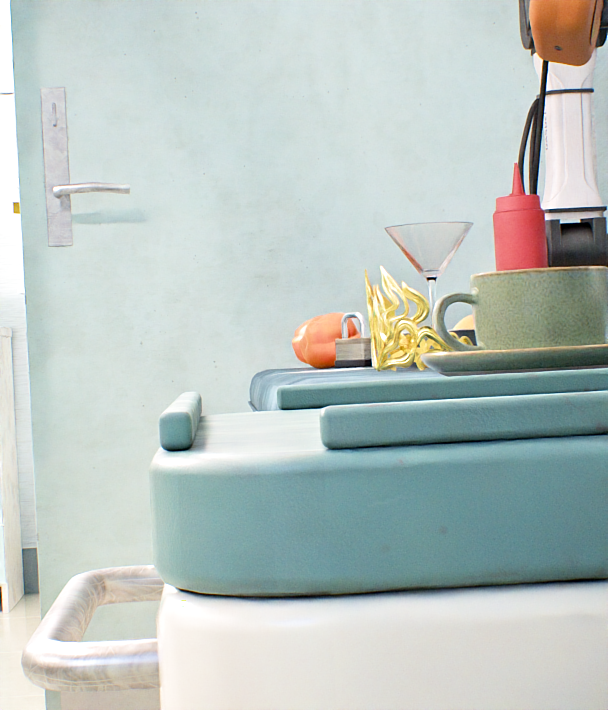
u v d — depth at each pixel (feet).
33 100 9.418
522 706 1.526
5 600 16.633
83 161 9.453
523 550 1.528
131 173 9.492
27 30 9.419
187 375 9.520
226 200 9.570
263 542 1.529
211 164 9.561
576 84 6.347
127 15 9.504
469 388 2.702
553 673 1.528
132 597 2.422
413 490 1.524
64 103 9.430
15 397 18.011
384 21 9.725
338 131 9.674
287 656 1.523
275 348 9.597
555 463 1.530
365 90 9.702
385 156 9.713
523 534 1.528
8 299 18.021
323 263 9.647
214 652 1.556
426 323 9.732
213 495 1.551
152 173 9.510
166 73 9.532
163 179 9.519
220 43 9.581
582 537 1.531
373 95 9.708
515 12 9.843
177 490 1.584
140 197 9.498
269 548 1.527
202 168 9.553
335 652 1.519
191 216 9.539
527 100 9.845
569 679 1.528
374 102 9.708
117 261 9.472
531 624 1.527
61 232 9.415
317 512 1.521
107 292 9.461
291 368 8.651
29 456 18.011
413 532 1.524
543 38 5.108
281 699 1.524
